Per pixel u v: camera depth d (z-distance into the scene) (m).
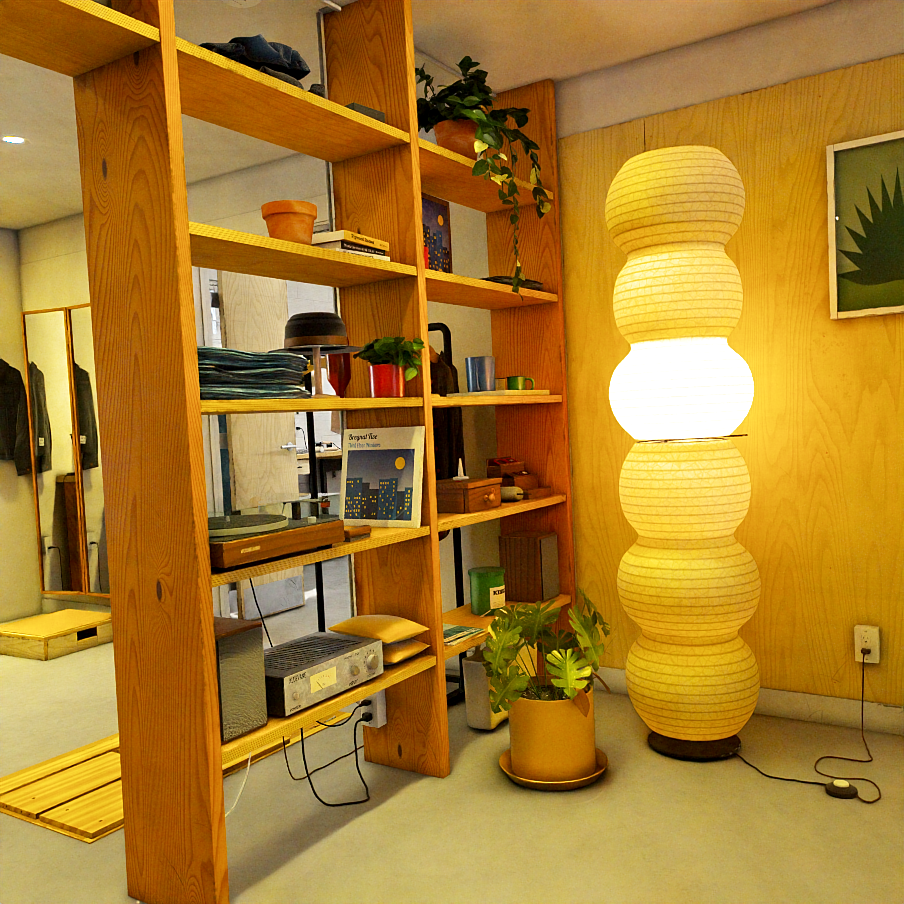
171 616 2.016
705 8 2.923
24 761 3.101
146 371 2.008
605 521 3.492
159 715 2.062
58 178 4.490
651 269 2.712
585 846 2.292
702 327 2.704
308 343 2.460
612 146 3.376
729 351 2.754
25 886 2.247
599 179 3.413
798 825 2.356
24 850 2.440
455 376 3.711
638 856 2.230
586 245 3.460
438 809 2.545
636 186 2.700
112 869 2.304
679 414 2.682
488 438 3.767
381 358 2.648
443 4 2.795
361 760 2.938
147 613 2.063
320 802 2.632
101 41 1.894
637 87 3.317
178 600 1.999
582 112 3.444
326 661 2.332
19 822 2.617
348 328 2.848
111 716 3.533
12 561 5.513
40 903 2.162
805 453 3.063
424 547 2.738
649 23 3.010
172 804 2.055
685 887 2.080
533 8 2.854
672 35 3.117
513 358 3.615
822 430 3.028
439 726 2.751
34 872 2.315
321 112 2.374
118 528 2.102
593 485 3.510
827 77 2.952
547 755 2.642
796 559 3.103
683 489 2.695
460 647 2.856
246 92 2.210
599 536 3.510
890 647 2.958
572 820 2.438
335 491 8.050
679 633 2.759
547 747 2.641
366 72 2.741
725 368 2.682
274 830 2.469
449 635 2.943
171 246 1.934
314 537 2.254
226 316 4.964
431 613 2.740
